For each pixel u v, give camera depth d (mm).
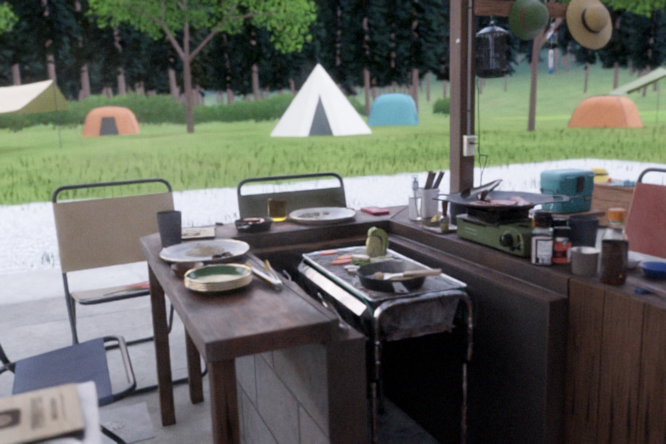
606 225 5486
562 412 1649
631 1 22650
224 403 1270
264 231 2293
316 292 1950
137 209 2896
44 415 912
